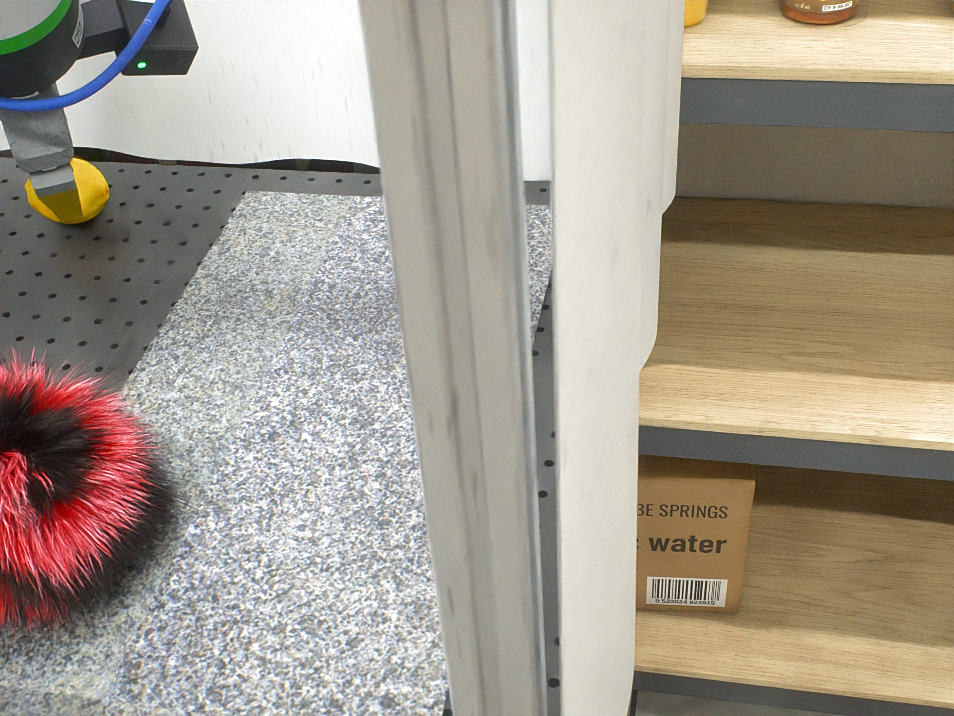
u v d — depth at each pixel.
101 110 1.041
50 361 0.835
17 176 1.043
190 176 1.023
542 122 0.947
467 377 0.329
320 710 0.596
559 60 0.260
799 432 1.209
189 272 0.910
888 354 1.289
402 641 0.625
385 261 0.899
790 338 1.320
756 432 1.220
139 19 0.771
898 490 1.711
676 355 1.311
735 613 1.562
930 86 0.951
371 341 0.824
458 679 0.412
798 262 1.430
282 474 0.728
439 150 0.284
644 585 1.543
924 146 1.458
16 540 0.589
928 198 1.502
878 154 1.476
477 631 0.401
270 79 0.987
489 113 0.267
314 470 0.729
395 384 0.787
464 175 0.279
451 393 0.330
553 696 0.596
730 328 1.341
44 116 0.781
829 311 1.353
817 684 1.471
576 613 0.398
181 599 0.657
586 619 0.416
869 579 1.591
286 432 0.757
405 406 0.769
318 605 0.647
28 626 0.624
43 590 0.597
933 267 1.405
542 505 0.698
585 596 0.407
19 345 0.852
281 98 0.998
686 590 1.540
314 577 0.663
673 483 1.417
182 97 1.004
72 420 0.619
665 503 1.441
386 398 0.777
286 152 1.031
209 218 0.968
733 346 1.316
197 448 0.751
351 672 0.612
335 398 0.780
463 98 0.266
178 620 0.646
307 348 0.823
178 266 0.917
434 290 0.304
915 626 1.528
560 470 0.337
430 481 0.350
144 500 0.660
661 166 0.719
